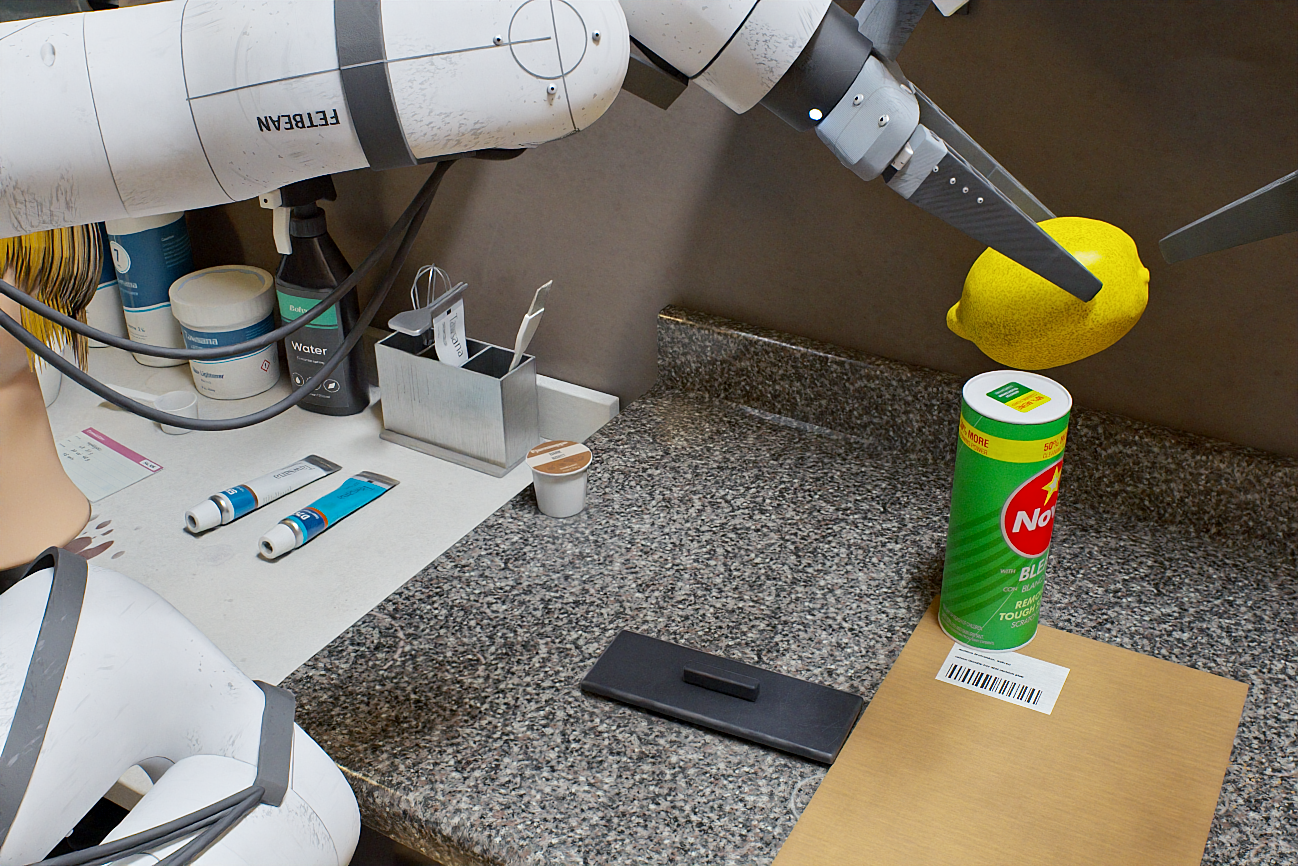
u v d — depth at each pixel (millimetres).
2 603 620
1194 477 1061
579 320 1344
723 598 1014
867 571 1040
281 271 1391
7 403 911
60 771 578
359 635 982
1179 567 1040
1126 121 997
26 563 948
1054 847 802
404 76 537
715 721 885
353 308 1407
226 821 603
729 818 831
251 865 605
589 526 1095
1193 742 875
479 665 953
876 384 1173
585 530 1091
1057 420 869
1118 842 805
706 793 848
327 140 547
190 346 1462
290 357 1437
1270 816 827
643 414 1246
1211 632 974
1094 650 952
